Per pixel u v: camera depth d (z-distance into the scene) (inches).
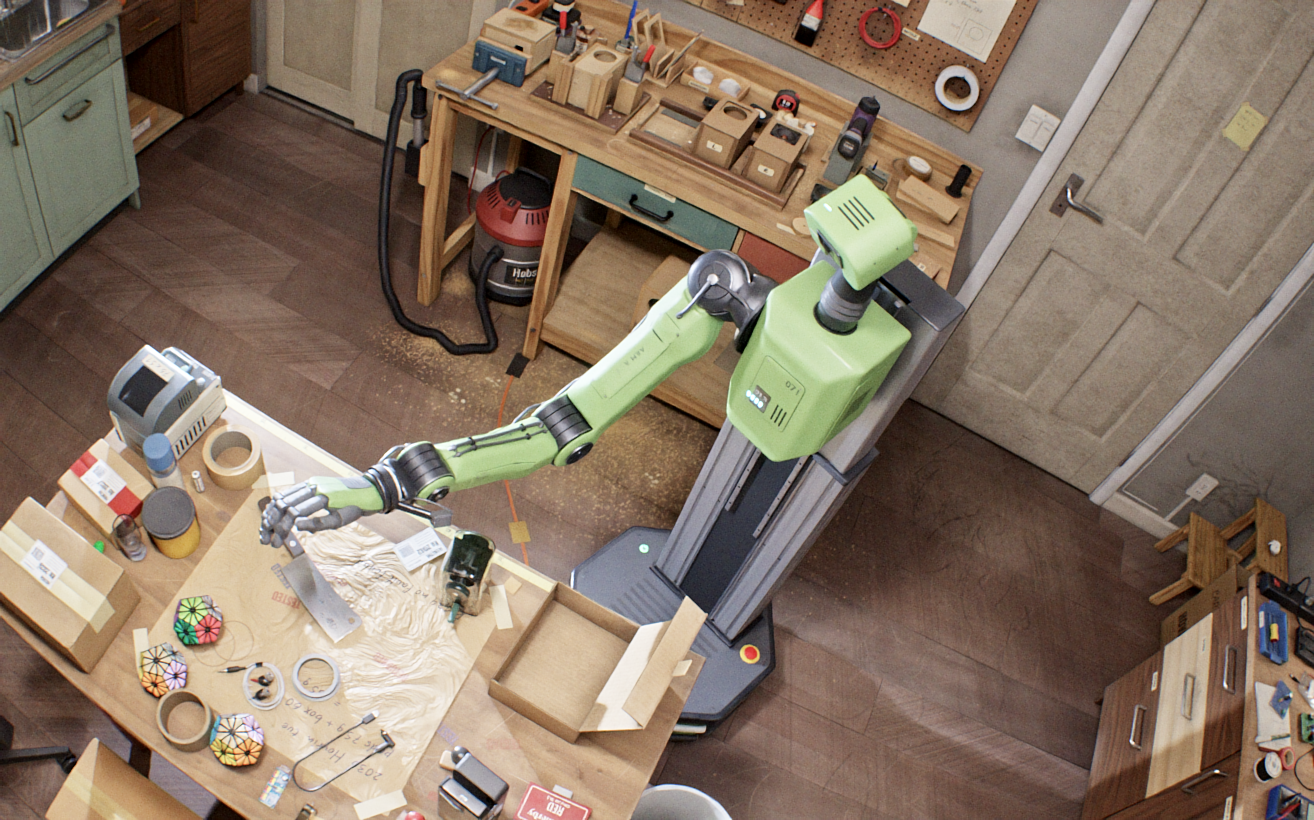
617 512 102.21
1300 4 65.89
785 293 51.19
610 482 104.37
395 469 46.83
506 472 52.58
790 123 91.09
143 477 51.49
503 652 54.00
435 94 88.75
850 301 48.41
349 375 104.01
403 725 49.49
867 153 95.93
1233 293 91.61
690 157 84.98
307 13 119.63
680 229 88.87
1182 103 80.17
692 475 107.80
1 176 80.59
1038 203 96.19
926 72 90.10
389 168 92.48
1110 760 88.90
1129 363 105.06
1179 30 74.85
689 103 93.12
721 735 89.11
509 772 49.51
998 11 81.77
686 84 94.99
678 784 84.86
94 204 100.29
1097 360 107.29
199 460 55.85
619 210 90.68
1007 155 93.79
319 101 131.14
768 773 87.66
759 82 98.98
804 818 85.42
